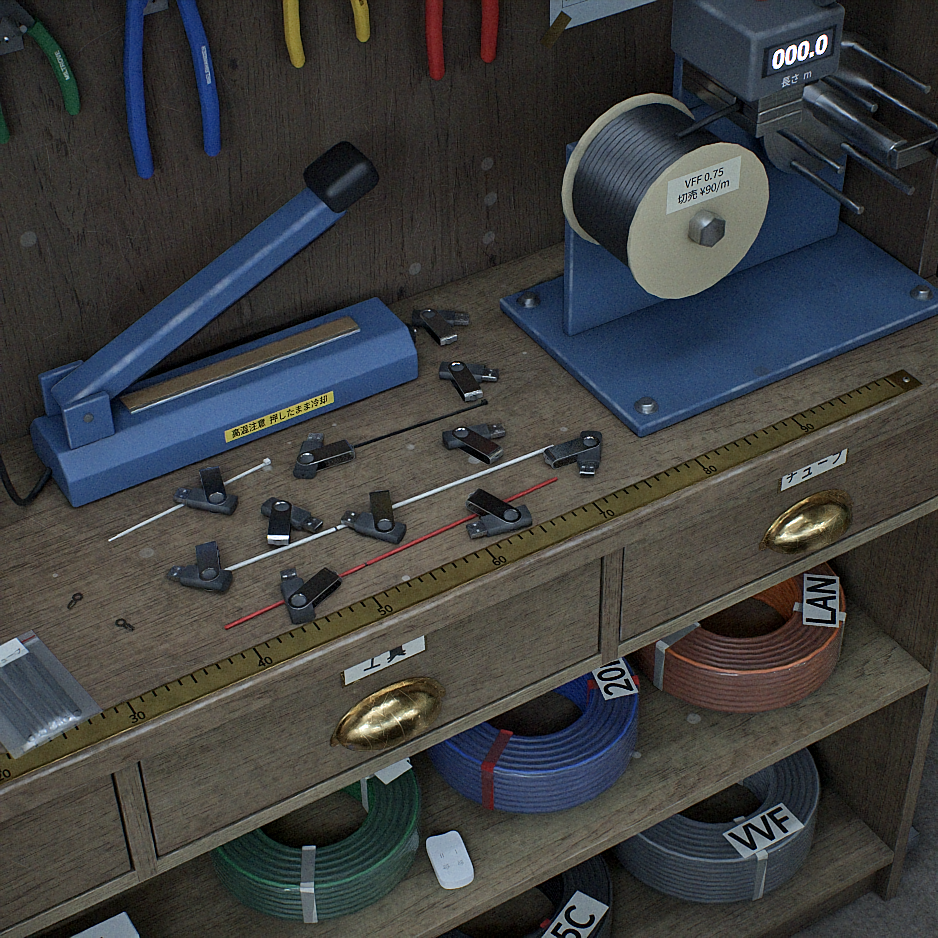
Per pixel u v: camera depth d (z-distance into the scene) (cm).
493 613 149.1
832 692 190.4
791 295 168.6
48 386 149.6
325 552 145.8
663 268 149.6
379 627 139.6
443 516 148.7
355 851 170.0
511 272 174.4
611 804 179.9
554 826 178.0
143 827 141.0
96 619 140.7
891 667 192.9
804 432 155.6
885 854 210.8
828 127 164.6
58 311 152.2
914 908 216.0
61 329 153.3
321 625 139.6
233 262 149.4
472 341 166.3
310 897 167.7
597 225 150.8
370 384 159.3
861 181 173.8
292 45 147.2
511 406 159.2
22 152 142.5
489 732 179.5
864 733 207.5
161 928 170.0
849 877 208.5
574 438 155.8
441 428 157.1
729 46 144.2
